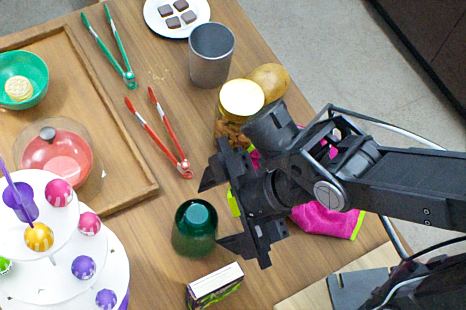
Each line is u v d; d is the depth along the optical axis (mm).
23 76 963
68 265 648
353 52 2168
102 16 1033
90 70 965
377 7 2235
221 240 825
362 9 2246
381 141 2029
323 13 2231
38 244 529
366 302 763
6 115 943
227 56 912
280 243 887
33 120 942
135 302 843
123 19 1033
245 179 755
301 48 2164
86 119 946
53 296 634
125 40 1016
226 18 1043
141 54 1006
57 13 2177
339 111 613
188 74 995
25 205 522
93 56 1000
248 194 730
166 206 902
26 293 634
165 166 927
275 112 620
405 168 539
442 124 2066
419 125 2061
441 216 491
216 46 974
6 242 553
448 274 597
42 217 564
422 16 1966
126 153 926
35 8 2181
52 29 994
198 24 1021
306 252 883
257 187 716
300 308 835
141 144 940
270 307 849
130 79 954
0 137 927
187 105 972
